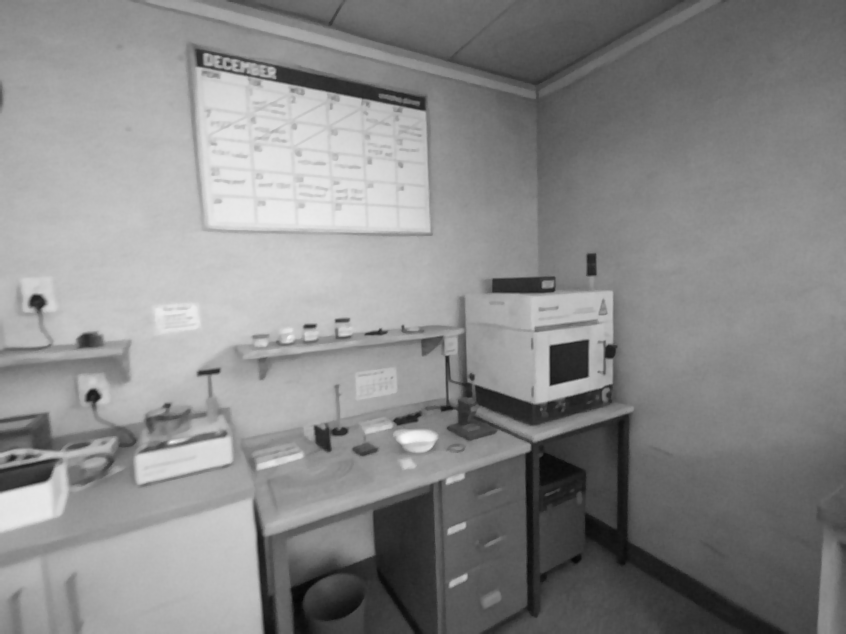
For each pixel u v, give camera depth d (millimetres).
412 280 2018
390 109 1887
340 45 1742
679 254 1733
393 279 1967
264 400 1710
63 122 1339
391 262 1955
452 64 2048
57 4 1313
